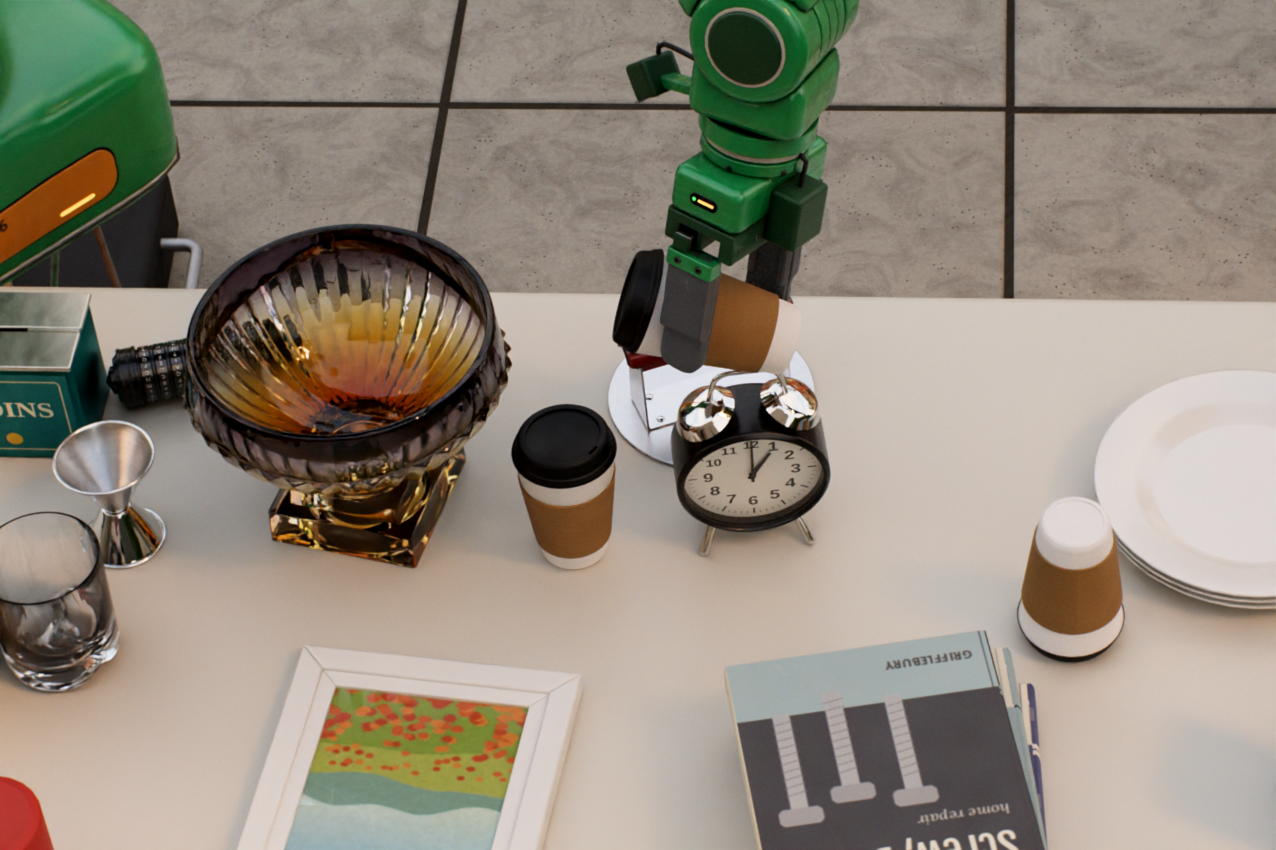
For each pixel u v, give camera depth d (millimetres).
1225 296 3375
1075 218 3468
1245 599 2106
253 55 3733
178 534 2232
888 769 1969
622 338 2039
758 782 1969
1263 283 3384
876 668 2023
